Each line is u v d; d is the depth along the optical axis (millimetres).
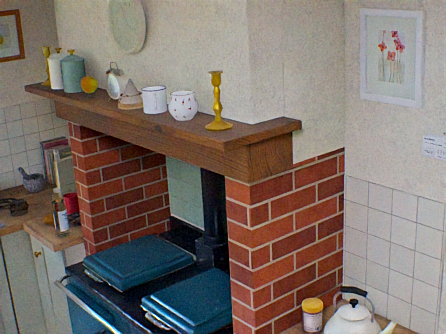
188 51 2091
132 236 3177
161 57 2226
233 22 1876
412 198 2046
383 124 2078
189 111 1993
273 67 1931
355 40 2083
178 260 2824
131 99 2227
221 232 2765
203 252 2798
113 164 3015
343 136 2217
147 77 2332
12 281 3416
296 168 2097
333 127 2172
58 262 3158
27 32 3752
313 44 2021
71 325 2981
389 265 2197
